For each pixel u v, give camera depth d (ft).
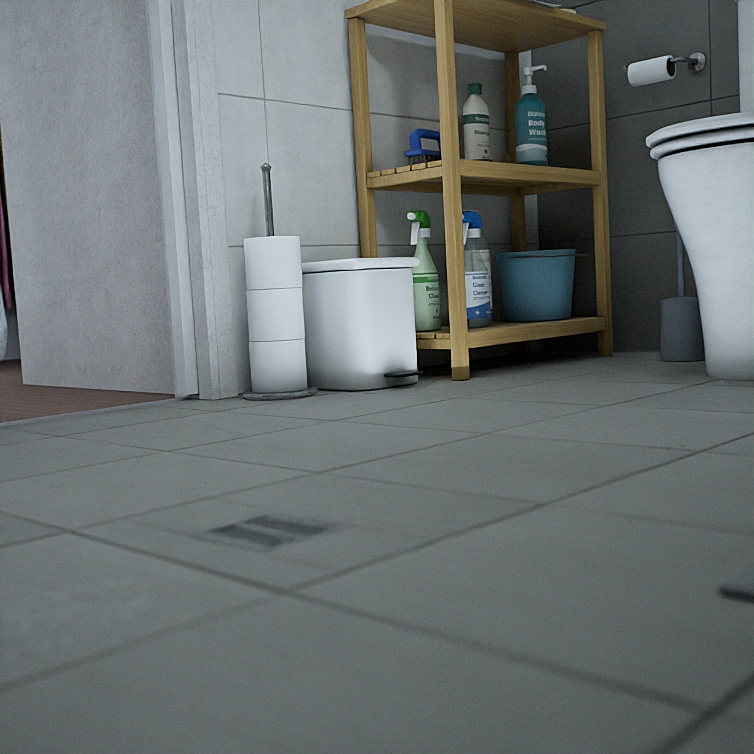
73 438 4.854
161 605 2.103
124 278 7.156
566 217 8.600
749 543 2.324
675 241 7.896
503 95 8.443
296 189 6.790
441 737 1.412
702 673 1.585
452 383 6.485
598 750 1.347
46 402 6.746
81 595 2.207
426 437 4.230
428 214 7.784
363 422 4.820
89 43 7.167
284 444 4.253
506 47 8.136
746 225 5.435
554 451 3.712
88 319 7.591
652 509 2.708
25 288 8.296
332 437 4.377
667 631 1.780
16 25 7.933
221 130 6.324
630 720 1.432
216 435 4.650
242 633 1.895
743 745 1.342
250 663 1.738
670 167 5.627
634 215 8.131
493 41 7.909
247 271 6.154
